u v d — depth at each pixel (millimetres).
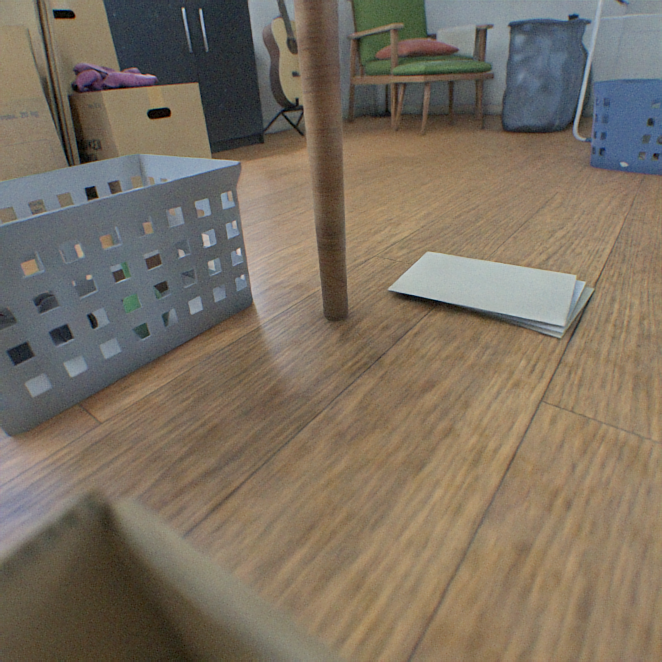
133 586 161
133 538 134
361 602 287
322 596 292
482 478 370
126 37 1652
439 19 3119
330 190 518
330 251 560
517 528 327
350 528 336
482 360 519
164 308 551
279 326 618
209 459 407
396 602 286
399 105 2462
